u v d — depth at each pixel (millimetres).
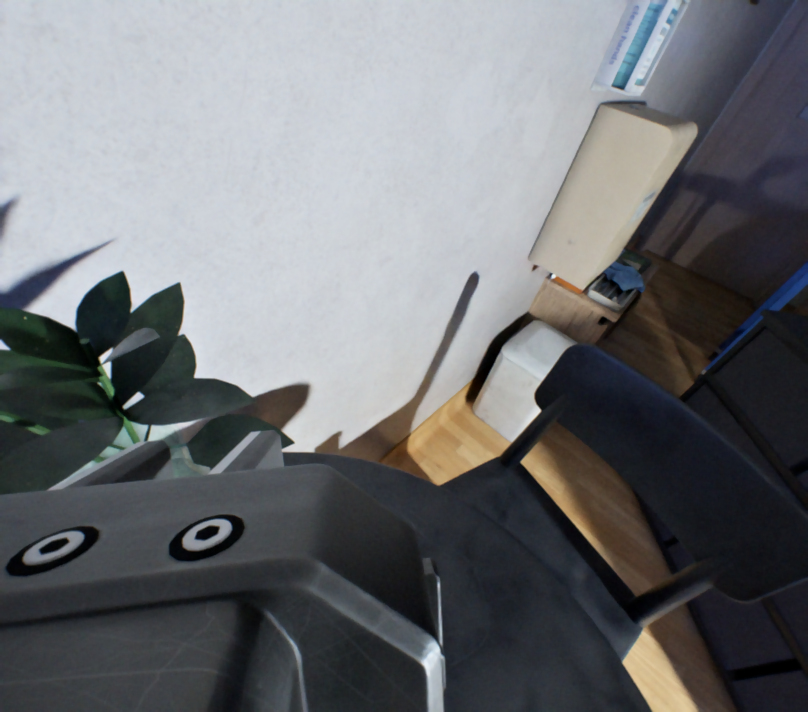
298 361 559
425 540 411
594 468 1461
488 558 411
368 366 743
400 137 454
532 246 1096
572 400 729
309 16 302
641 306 2489
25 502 57
